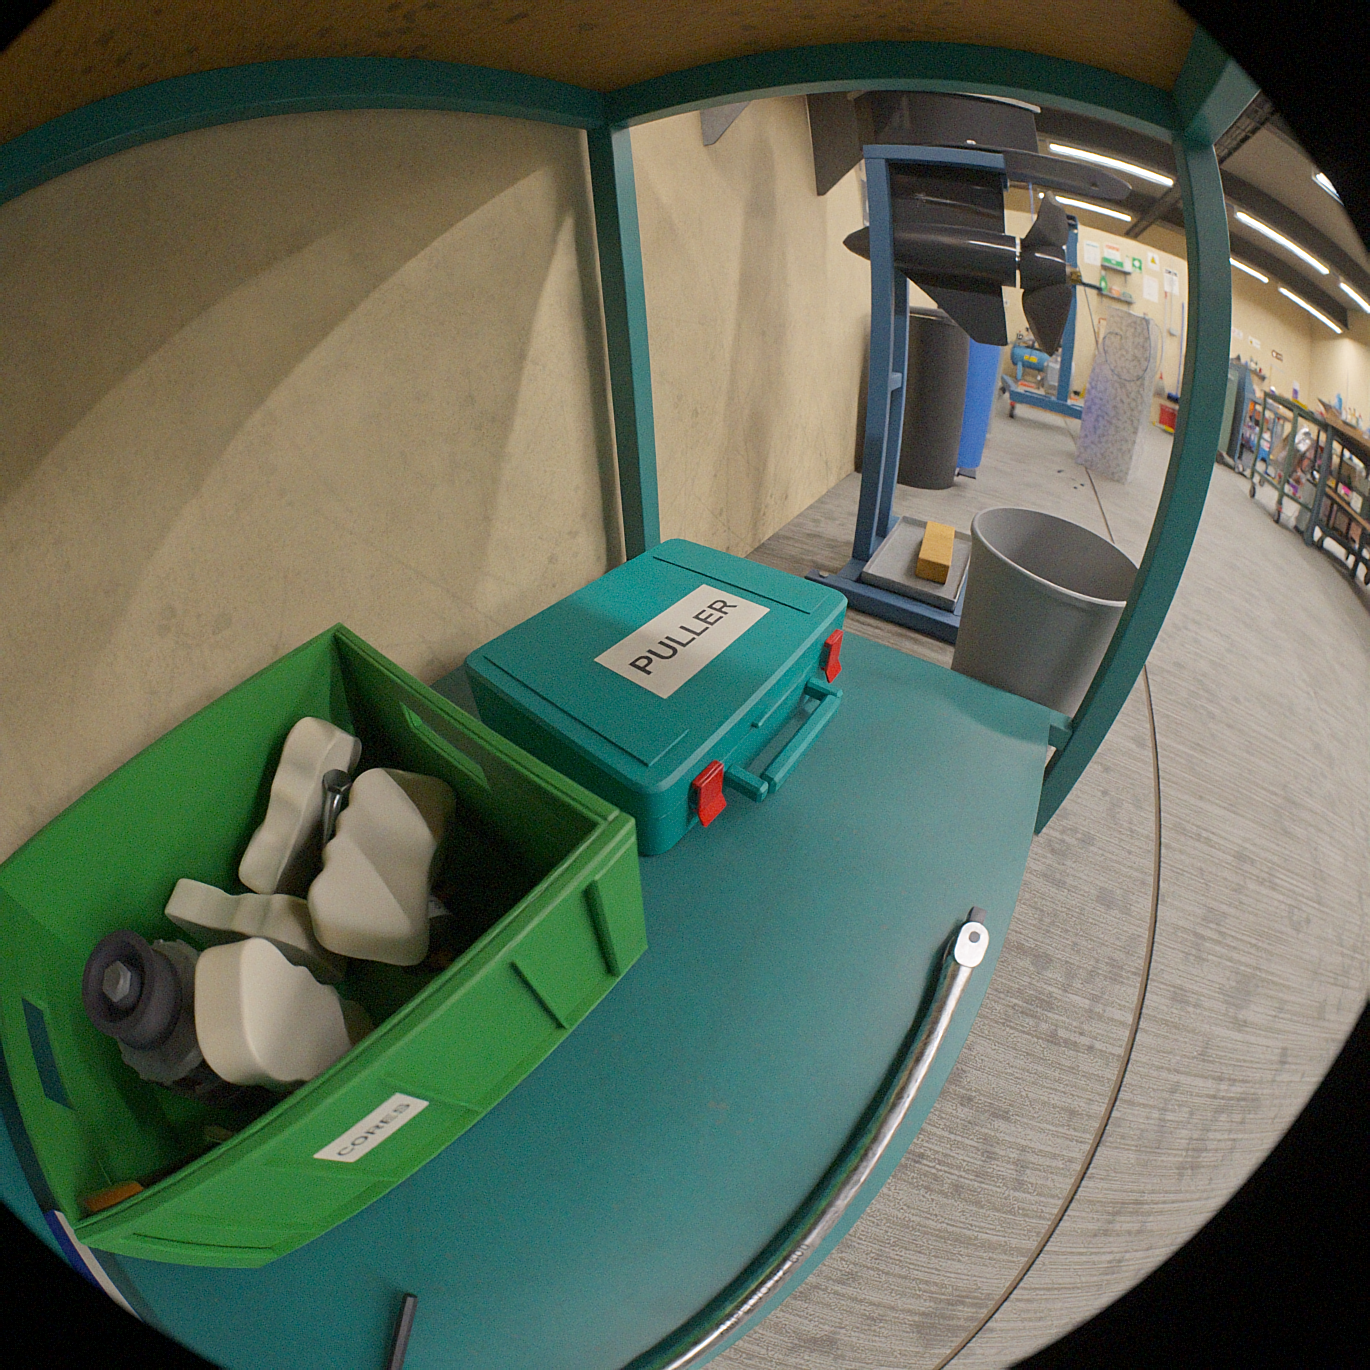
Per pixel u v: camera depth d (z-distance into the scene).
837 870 0.355
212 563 0.381
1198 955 0.260
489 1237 0.147
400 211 0.381
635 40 0.276
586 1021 0.280
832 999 0.271
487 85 0.316
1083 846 0.468
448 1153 0.197
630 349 0.605
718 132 0.596
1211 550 1.076
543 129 0.438
